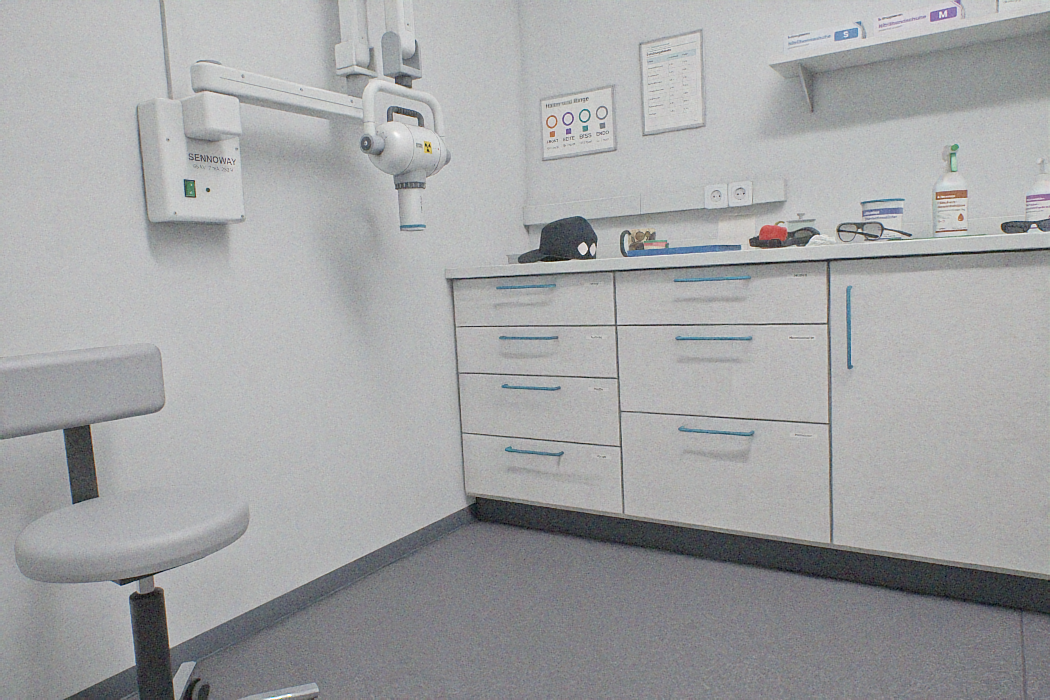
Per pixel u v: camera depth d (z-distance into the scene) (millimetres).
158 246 1658
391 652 1738
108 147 1564
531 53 2865
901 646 1649
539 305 2352
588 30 2728
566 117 2806
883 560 1951
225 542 1209
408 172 1887
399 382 2327
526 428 2430
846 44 2088
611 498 2288
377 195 2239
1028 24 1937
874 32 2096
